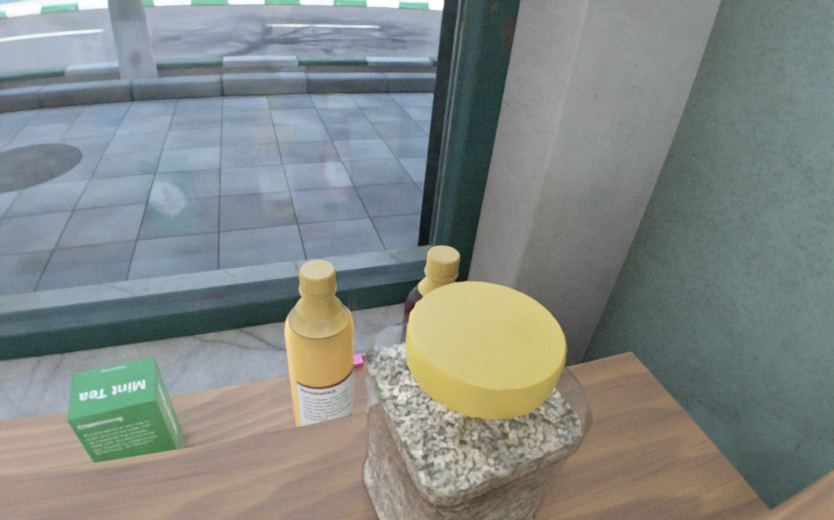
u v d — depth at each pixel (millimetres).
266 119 2850
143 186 2026
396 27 6364
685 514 312
